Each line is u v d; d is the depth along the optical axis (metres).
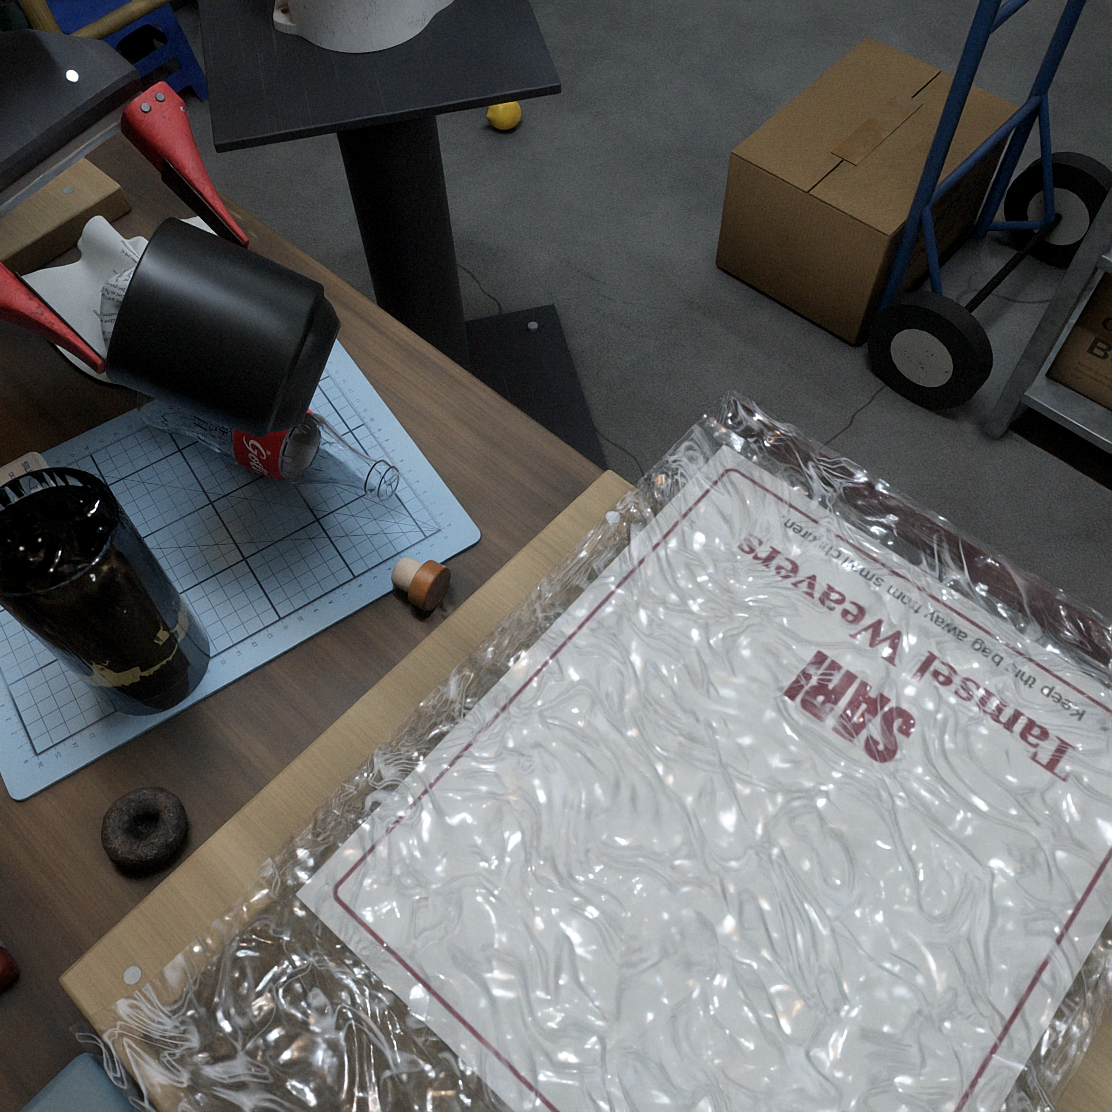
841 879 0.480
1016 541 1.614
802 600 0.553
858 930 0.468
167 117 0.502
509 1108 0.438
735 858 0.486
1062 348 1.569
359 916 0.476
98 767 0.582
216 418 0.512
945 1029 0.447
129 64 0.495
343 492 0.668
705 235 1.966
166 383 0.492
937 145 1.460
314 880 0.448
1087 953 0.461
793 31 2.277
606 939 0.469
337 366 0.722
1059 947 0.426
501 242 1.969
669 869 0.484
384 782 0.509
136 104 0.498
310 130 1.005
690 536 0.575
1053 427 1.723
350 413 0.700
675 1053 0.445
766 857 0.486
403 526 0.654
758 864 0.484
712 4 2.333
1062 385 1.615
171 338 0.478
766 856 0.449
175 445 0.690
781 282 1.827
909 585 0.556
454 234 1.982
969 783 0.463
